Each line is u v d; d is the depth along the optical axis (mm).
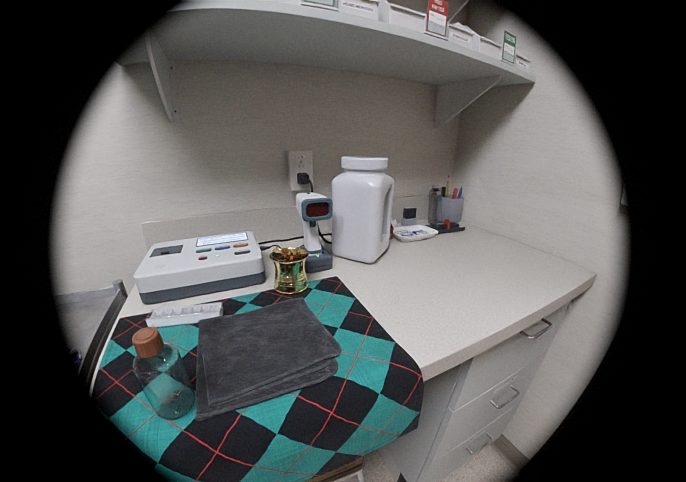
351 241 625
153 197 634
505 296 504
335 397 295
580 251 638
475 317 443
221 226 716
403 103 834
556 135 647
